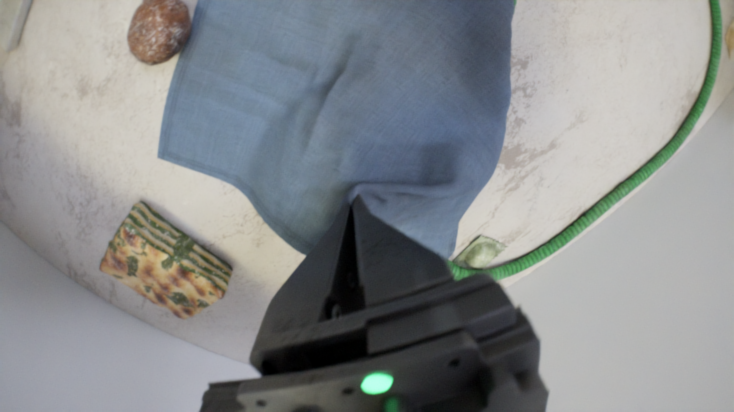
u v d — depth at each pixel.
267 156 0.177
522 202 0.267
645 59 0.175
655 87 0.196
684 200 0.237
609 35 0.162
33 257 0.189
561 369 0.260
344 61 0.153
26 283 0.166
